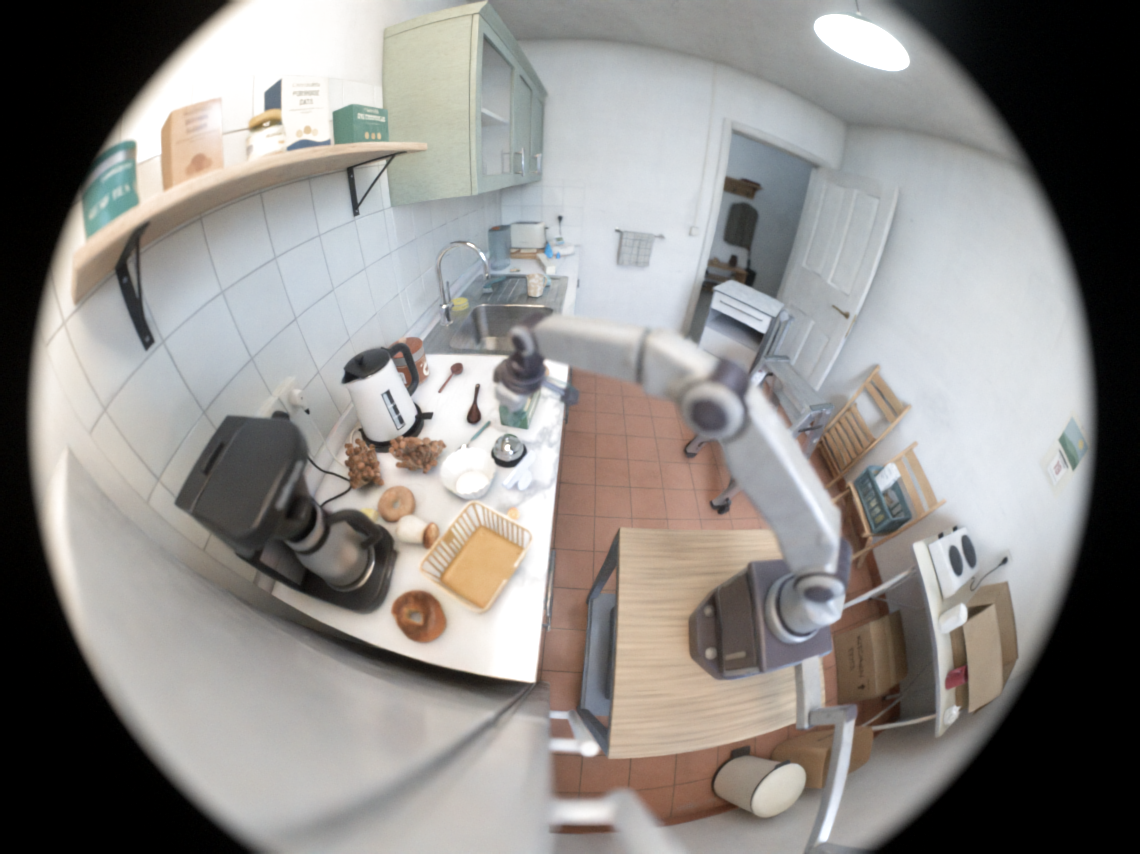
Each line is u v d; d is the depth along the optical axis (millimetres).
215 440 280
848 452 1640
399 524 525
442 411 820
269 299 416
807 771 353
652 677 463
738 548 665
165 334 185
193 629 63
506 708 319
